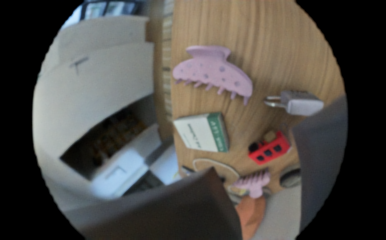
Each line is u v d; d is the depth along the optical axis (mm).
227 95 114
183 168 330
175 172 1334
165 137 2203
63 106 286
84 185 571
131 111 2750
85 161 1349
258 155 112
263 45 55
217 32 73
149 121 2266
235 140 144
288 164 93
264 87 80
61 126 289
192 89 140
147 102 1820
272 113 87
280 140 80
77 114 485
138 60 915
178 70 105
